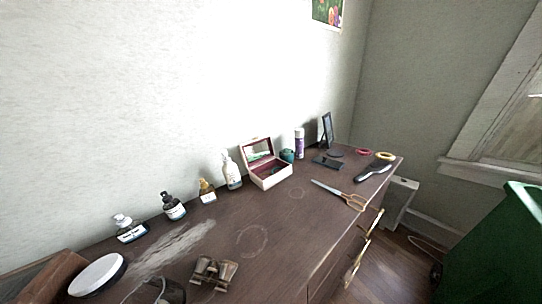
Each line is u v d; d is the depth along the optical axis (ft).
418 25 2.332
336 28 2.290
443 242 3.116
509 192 1.596
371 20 2.788
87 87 0.959
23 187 0.930
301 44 1.965
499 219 1.661
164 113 1.265
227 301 0.760
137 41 1.031
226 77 1.493
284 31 1.738
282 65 1.882
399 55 2.643
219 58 1.395
